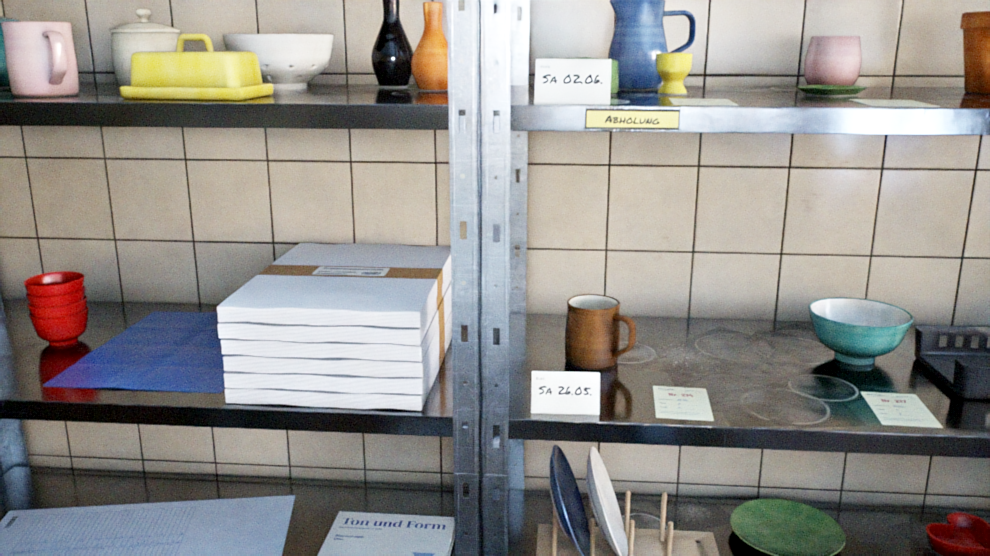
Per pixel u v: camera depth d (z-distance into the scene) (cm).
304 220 153.5
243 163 151.6
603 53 141.1
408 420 112.2
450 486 165.8
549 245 150.8
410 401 112.7
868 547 144.6
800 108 97.1
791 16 137.0
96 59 148.8
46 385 121.1
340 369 112.5
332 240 154.1
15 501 158.8
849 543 145.8
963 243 144.6
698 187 145.9
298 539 146.9
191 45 146.7
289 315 110.8
